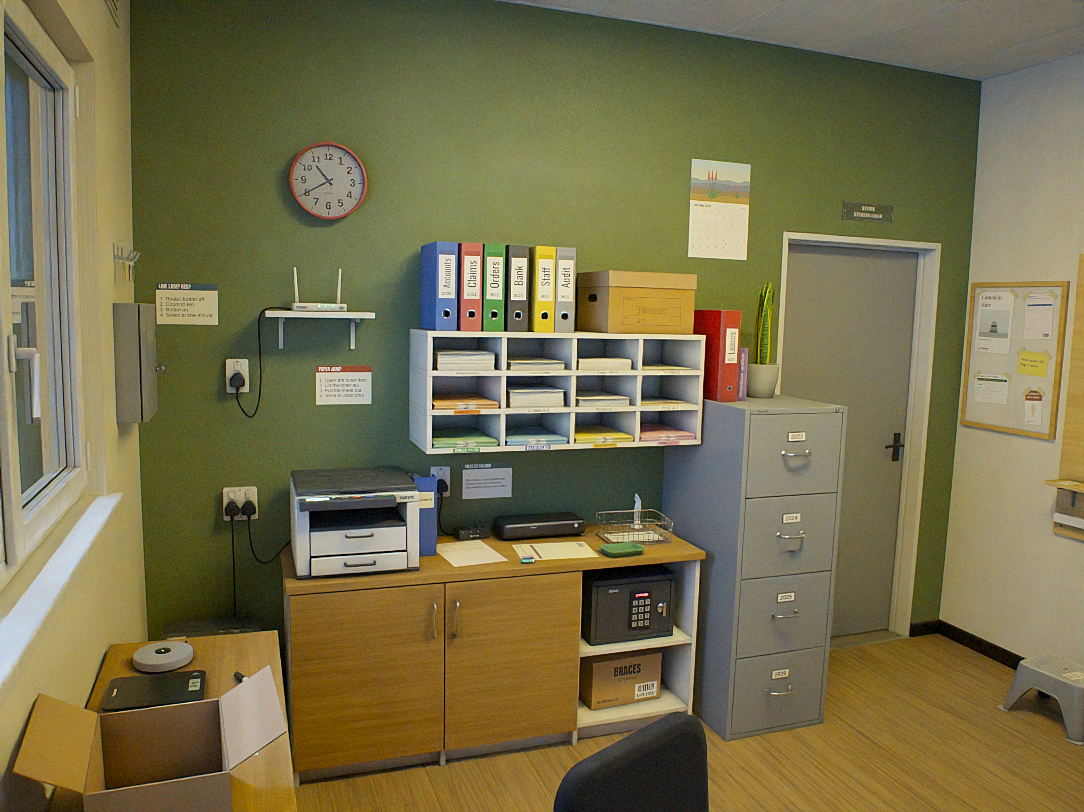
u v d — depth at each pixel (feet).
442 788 9.435
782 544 10.522
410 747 9.670
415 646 9.535
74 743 4.488
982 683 12.392
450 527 11.209
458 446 9.936
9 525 4.975
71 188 6.804
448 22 10.361
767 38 11.717
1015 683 11.411
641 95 11.345
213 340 9.917
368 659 9.367
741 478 10.198
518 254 10.010
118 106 8.395
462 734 9.870
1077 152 11.727
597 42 11.041
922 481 13.895
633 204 11.506
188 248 9.695
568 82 10.978
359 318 9.954
